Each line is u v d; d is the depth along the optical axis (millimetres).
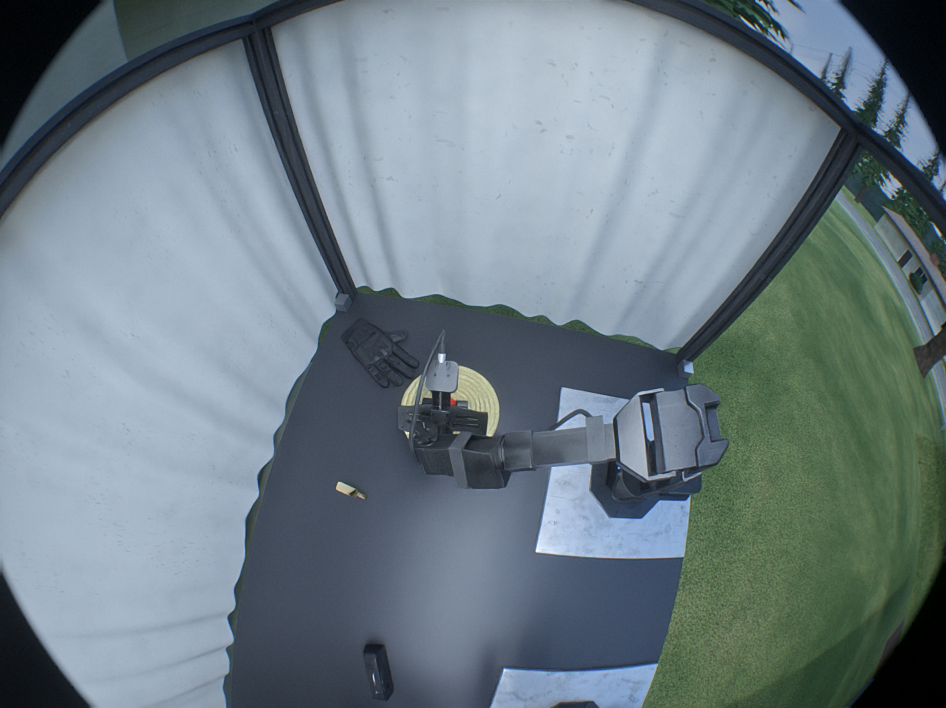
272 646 419
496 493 647
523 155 479
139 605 191
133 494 263
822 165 200
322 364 798
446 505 634
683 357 761
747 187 347
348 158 529
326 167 554
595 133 395
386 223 664
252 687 330
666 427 285
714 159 336
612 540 567
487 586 544
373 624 489
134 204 212
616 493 597
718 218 436
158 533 298
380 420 727
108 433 224
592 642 458
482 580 552
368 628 483
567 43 266
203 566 389
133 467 265
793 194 295
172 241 307
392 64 337
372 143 479
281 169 513
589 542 570
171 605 269
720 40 157
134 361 276
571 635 473
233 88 276
